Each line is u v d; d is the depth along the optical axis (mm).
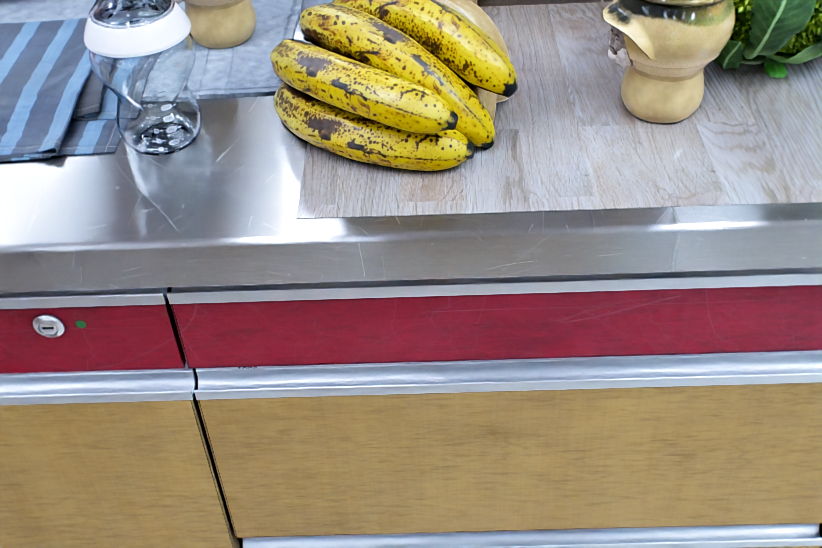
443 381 771
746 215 636
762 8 699
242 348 732
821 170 670
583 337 726
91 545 904
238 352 735
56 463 823
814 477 840
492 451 815
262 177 690
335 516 875
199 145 726
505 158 696
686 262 649
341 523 882
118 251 641
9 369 746
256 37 849
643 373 769
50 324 710
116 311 706
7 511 868
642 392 767
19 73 796
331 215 651
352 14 680
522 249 641
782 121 720
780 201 645
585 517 877
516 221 640
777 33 713
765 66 778
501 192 664
